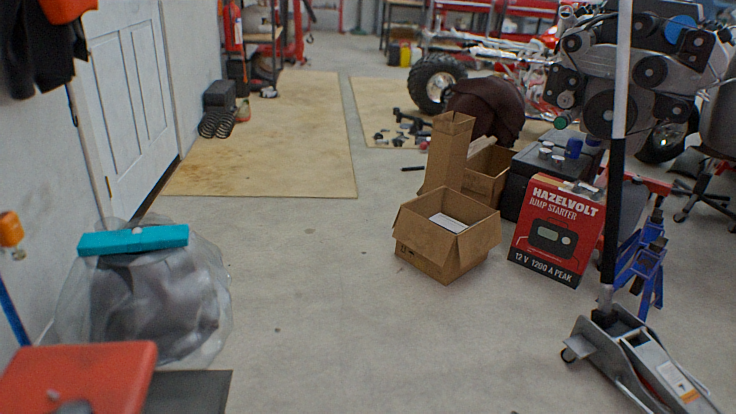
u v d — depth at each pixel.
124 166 1.783
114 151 1.688
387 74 4.965
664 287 1.780
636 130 1.704
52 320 1.265
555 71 1.765
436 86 3.547
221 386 1.214
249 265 1.713
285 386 1.236
